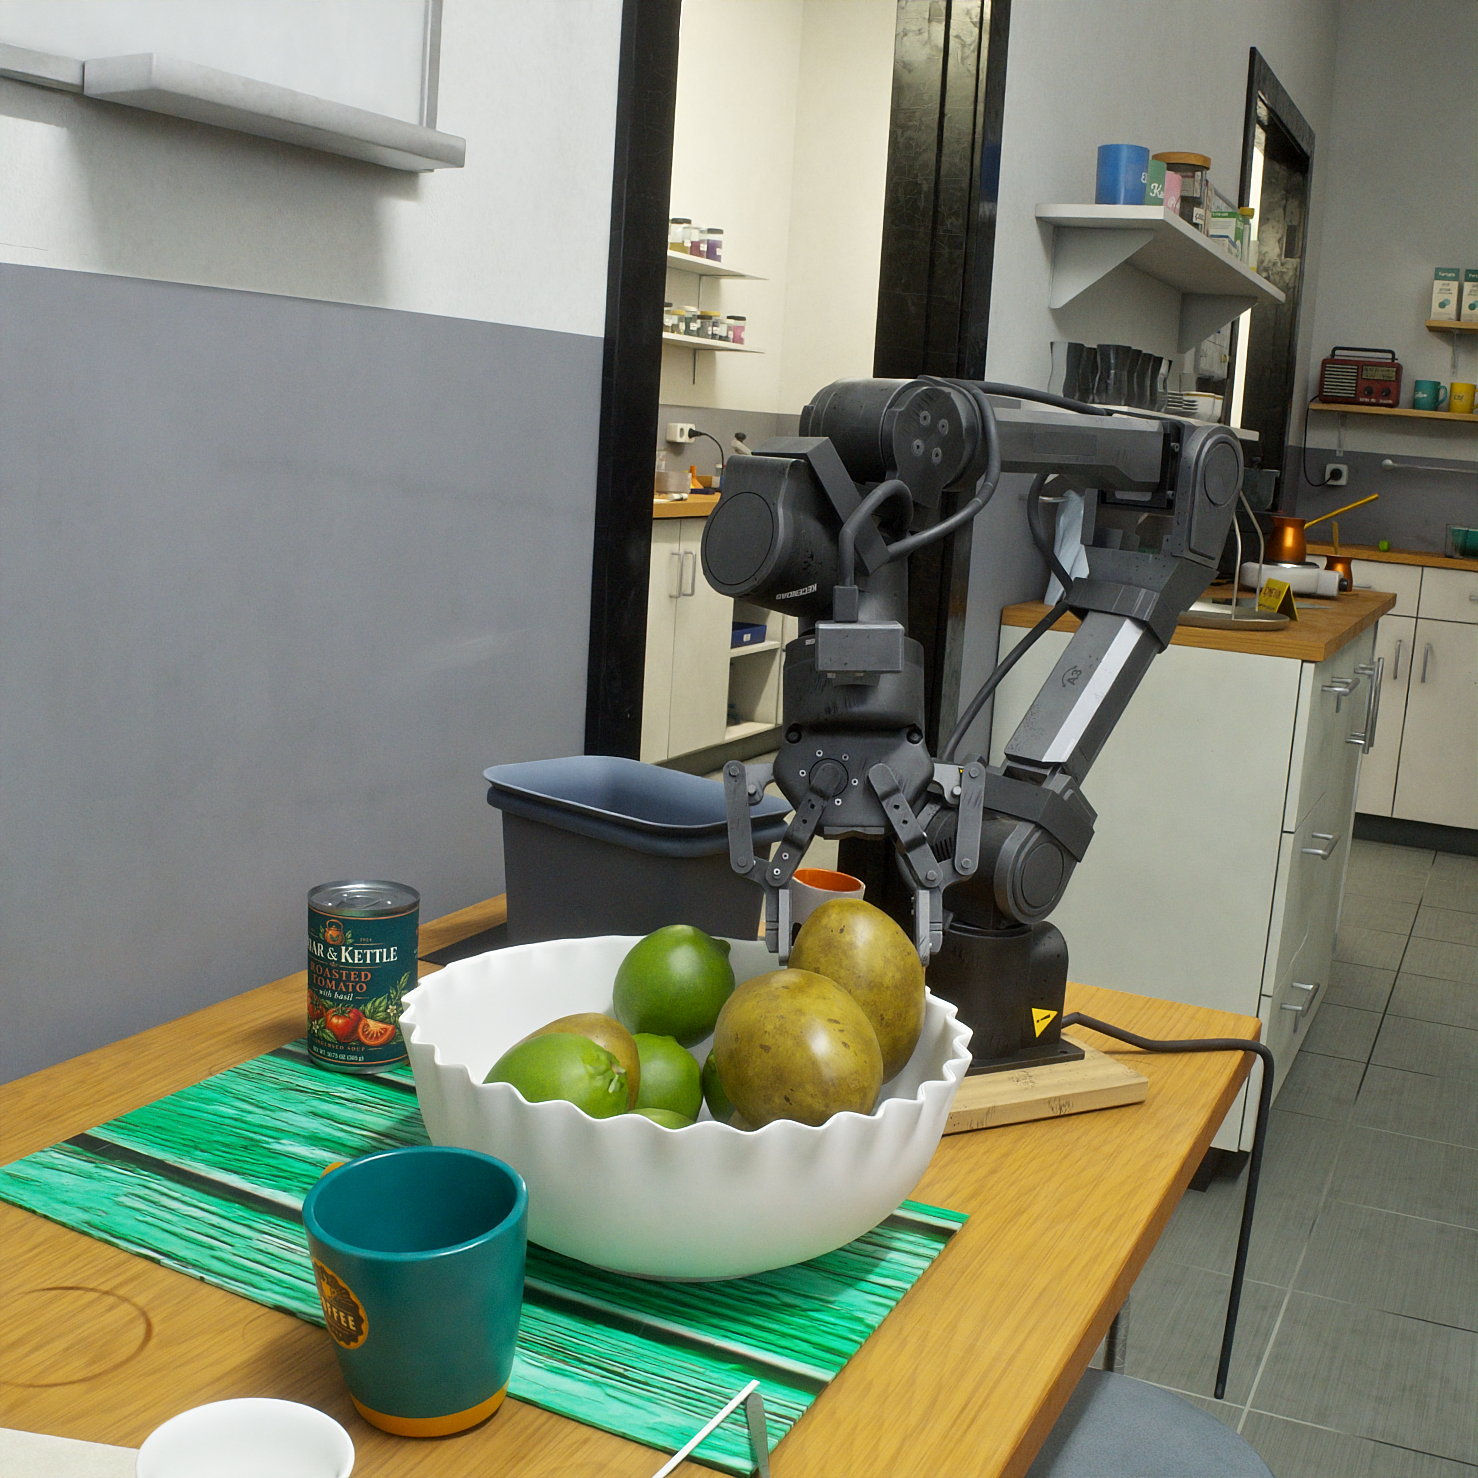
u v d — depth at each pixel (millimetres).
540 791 1229
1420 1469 1888
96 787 1021
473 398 1320
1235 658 2493
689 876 1087
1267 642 2469
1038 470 977
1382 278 5289
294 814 1196
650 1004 891
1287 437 5063
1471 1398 2044
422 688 1314
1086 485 1053
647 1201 705
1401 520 5376
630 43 1427
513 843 1188
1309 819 2659
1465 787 5024
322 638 1197
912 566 2384
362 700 1248
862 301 6717
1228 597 3135
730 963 953
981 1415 684
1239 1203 2597
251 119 977
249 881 1161
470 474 1331
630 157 1448
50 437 949
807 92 6687
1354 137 5259
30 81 887
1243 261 3406
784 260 6814
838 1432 667
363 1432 644
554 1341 718
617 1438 654
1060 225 2630
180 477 1048
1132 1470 1120
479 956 894
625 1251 723
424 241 1234
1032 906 1011
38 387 935
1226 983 2568
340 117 1024
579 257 1427
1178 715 2544
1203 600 3027
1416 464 5329
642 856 1094
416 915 1006
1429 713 5043
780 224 6736
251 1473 557
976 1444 663
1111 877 2627
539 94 1337
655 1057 859
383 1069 1001
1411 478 5342
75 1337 692
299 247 1114
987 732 2676
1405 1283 2348
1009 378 2539
